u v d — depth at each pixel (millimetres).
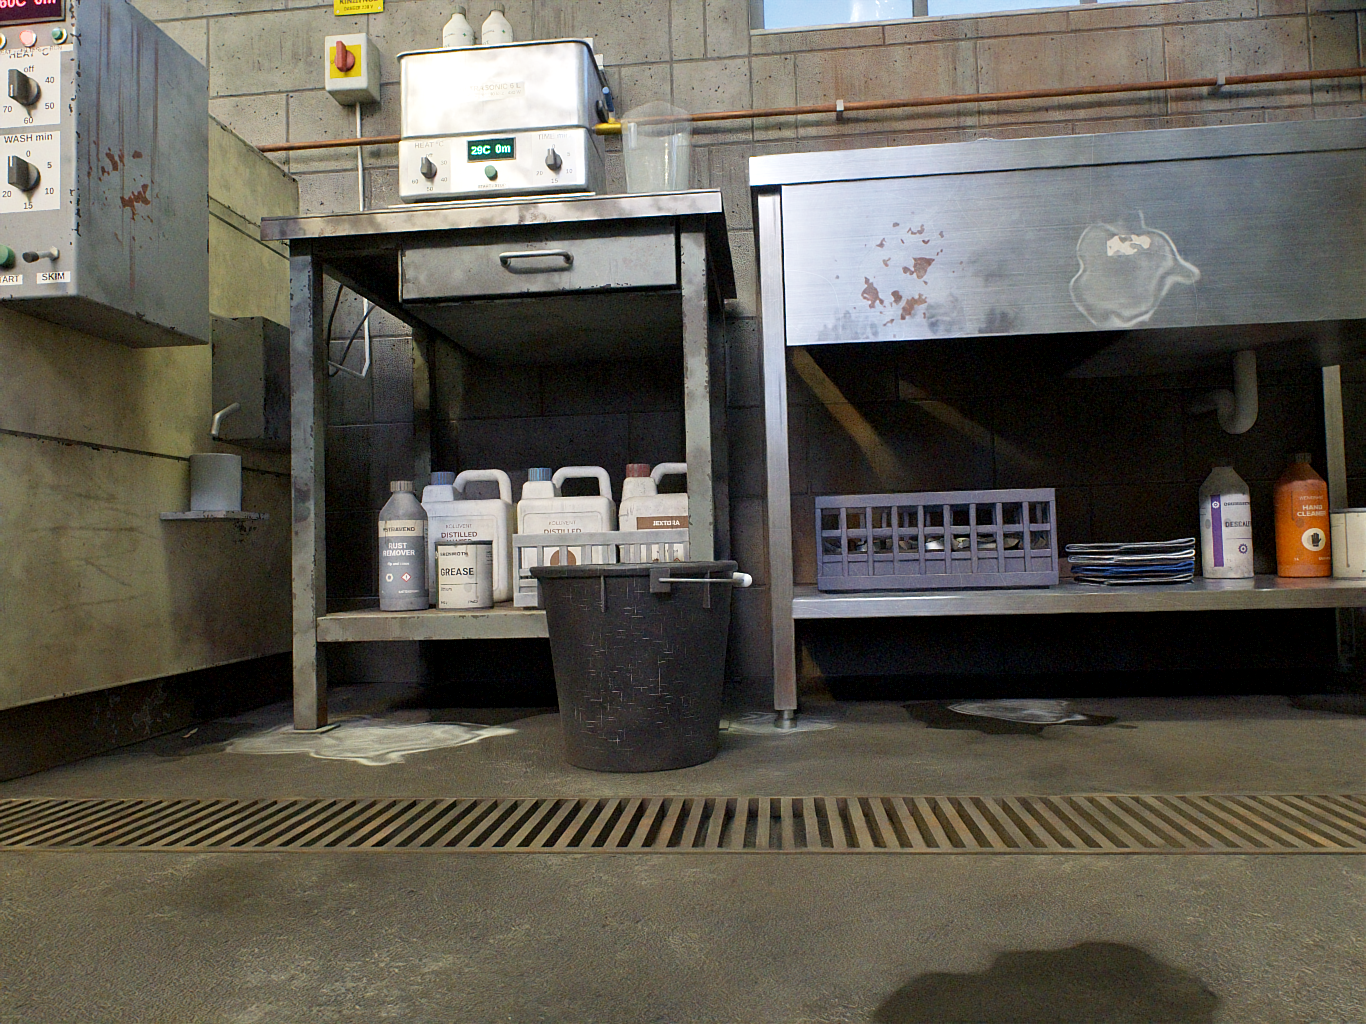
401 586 1648
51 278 1160
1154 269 1400
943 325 1426
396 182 2165
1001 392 2018
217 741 1460
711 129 2100
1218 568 1780
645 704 1169
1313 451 1953
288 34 2205
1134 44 2021
